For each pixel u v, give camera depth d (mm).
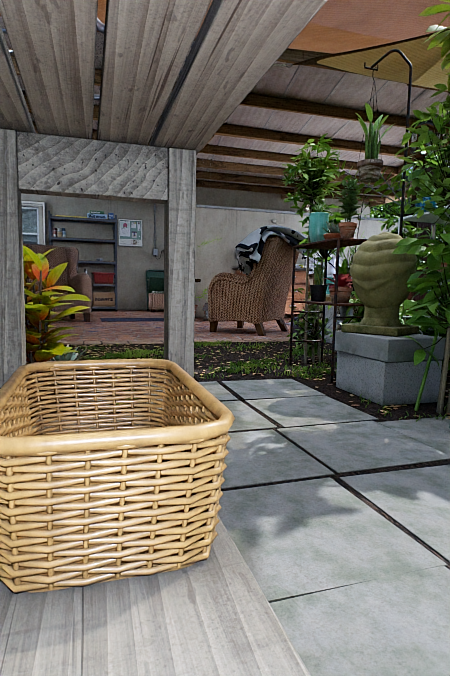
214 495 369
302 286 7366
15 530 318
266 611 321
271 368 2845
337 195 9812
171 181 712
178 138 666
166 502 348
